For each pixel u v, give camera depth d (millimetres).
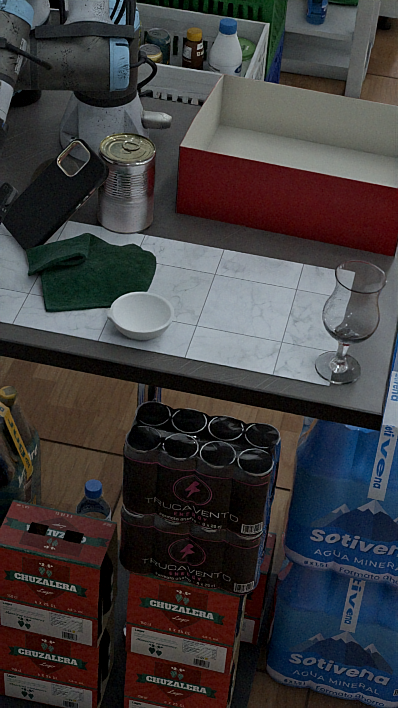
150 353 1536
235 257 1686
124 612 2409
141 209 1693
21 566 2025
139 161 1644
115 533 2082
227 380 1509
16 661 2182
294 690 2316
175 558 1932
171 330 1568
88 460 2710
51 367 2920
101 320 1574
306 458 1967
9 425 2333
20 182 1788
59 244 1643
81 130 1816
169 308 1553
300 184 1678
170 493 1840
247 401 1513
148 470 1822
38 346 1535
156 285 1632
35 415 2801
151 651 2088
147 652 2093
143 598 2013
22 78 1529
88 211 1746
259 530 1862
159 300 1566
